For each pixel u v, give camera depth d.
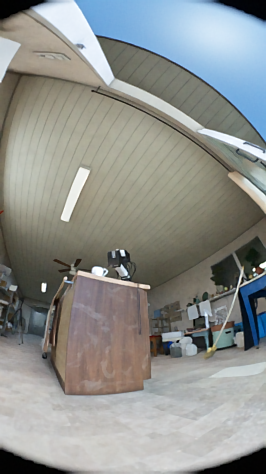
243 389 0.260
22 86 0.852
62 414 0.181
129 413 0.252
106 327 0.775
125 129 1.567
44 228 2.911
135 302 0.991
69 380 0.448
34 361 0.905
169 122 1.478
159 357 2.018
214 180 2.119
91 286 0.920
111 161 1.920
